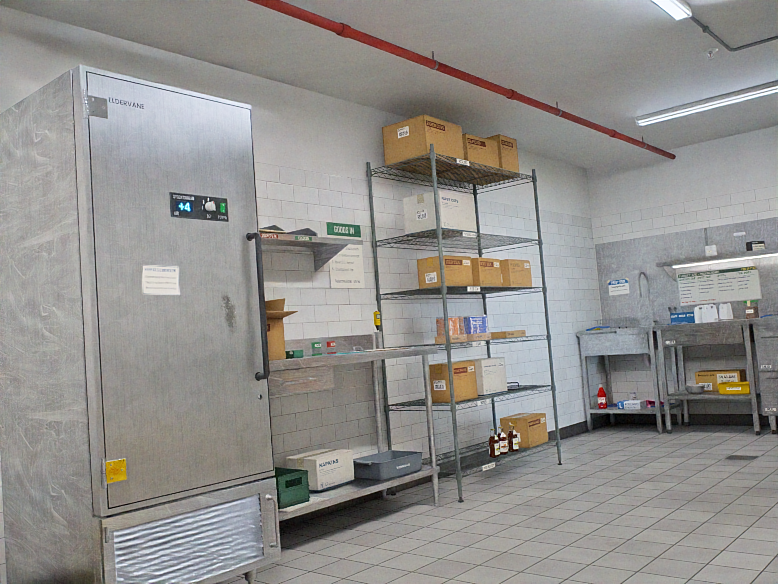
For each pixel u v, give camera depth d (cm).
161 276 265.3
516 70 438.8
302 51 386.2
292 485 362.7
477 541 343.6
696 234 656.9
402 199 503.4
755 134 625.2
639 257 691.0
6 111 288.7
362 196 472.8
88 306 244.9
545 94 488.0
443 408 514.1
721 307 624.3
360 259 463.9
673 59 439.3
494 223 588.7
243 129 300.8
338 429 435.7
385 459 429.7
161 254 266.2
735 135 635.7
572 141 617.9
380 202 485.6
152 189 266.1
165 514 256.7
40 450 268.5
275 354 354.3
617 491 422.9
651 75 465.3
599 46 410.2
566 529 352.0
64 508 256.3
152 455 255.4
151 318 260.6
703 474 449.6
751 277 625.8
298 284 423.5
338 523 398.8
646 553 305.6
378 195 484.8
